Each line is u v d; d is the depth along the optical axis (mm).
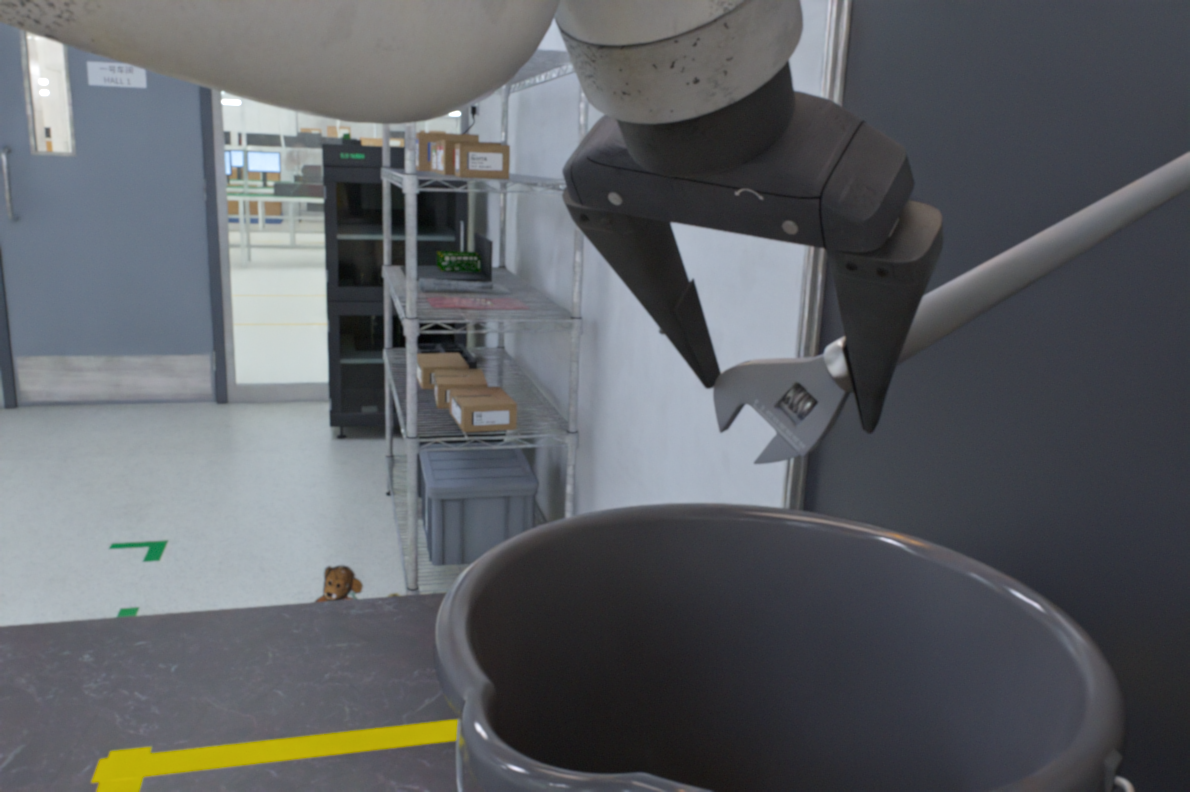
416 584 2500
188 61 184
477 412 2478
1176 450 638
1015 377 786
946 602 601
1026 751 518
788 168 317
